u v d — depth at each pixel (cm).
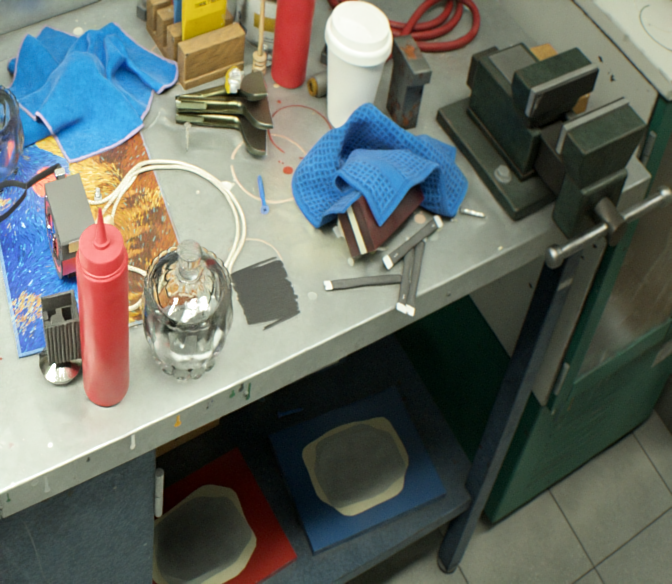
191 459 176.5
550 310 132.1
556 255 97.6
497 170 111.7
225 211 114.1
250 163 118.5
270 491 170.9
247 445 177.0
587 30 124.9
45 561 110.2
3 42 137.4
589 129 97.4
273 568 160.7
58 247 105.4
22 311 107.6
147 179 117.9
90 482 104.0
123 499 108.7
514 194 109.3
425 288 104.6
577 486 188.0
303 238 110.6
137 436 98.2
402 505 164.7
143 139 122.2
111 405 99.3
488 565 180.8
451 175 109.7
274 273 107.7
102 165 120.0
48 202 105.7
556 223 105.2
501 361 167.0
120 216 114.7
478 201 111.7
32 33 138.1
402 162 106.0
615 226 98.8
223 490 170.4
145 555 118.6
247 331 103.6
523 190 109.6
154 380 101.0
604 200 100.7
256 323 103.9
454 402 186.7
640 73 116.3
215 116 121.7
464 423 184.5
